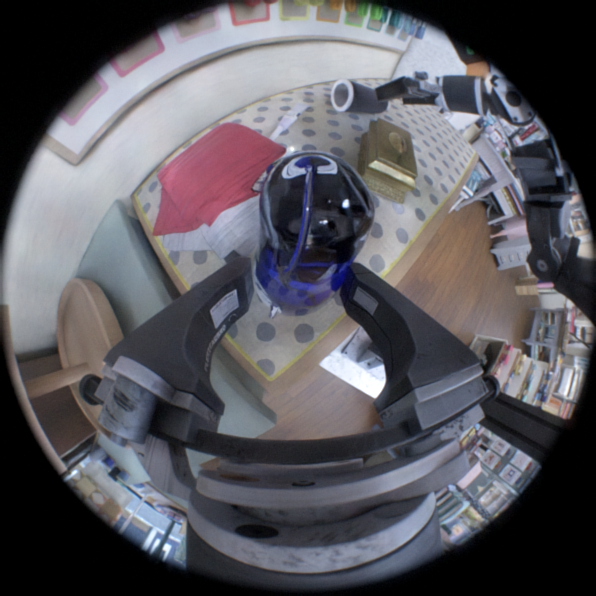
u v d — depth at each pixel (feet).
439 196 0.603
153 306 0.478
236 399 0.485
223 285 0.226
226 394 0.484
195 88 0.309
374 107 0.513
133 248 0.481
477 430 1.543
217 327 0.227
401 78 0.202
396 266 0.583
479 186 2.413
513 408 0.214
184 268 0.547
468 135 1.537
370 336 0.263
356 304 0.283
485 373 3.020
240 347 0.552
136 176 0.501
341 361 1.844
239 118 0.568
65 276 0.373
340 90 0.480
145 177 0.548
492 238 3.764
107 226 0.467
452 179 0.616
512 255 2.773
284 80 0.511
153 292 0.481
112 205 0.469
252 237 0.533
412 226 0.588
